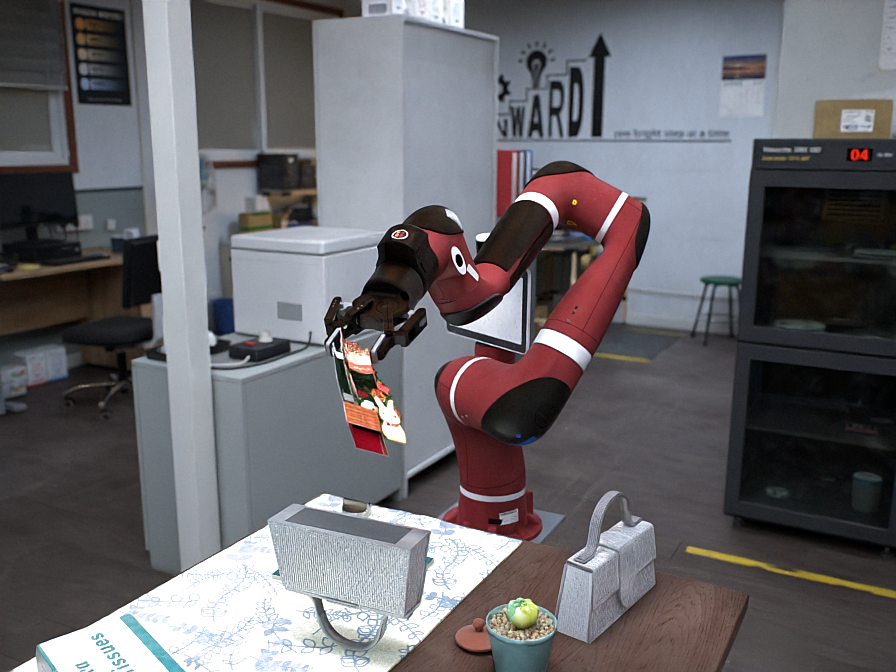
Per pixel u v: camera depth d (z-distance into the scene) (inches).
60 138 209.77
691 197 257.75
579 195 63.40
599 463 154.59
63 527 128.15
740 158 249.08
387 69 125.74
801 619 104.24
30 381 200.32
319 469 117.54
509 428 60.28
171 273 98.73
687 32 249.51
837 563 118.17
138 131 229.06
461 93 141.46
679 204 259.83
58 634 100.42
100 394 195.25
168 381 102.33
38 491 141.24
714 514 133.58
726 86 247.16
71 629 101.46
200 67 248.74
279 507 110.82
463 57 140.73
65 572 114.82
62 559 118.38
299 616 48.93
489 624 43.34
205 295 101.30
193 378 101.08
